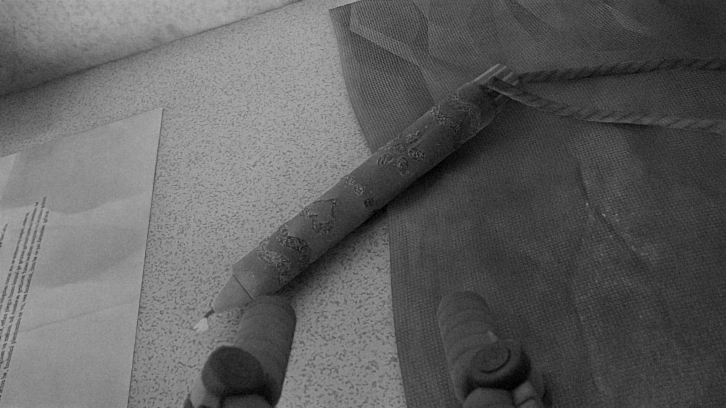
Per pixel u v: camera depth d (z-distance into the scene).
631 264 0.248
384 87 0.354
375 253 0.285
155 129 0.388
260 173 0.339
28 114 0.440
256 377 0.150
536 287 0.252
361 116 0.342
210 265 0.306
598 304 0.241
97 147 0.391
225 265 0.303
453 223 0.282
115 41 0.451
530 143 0.302
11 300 0.324
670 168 0.272
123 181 0.363
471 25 0.373
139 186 0.357
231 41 0.432
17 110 0.447
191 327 0.285
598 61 0.326
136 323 0.293
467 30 0.371
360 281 0.277
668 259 0.245
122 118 0.406
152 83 0.424
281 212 0.316
